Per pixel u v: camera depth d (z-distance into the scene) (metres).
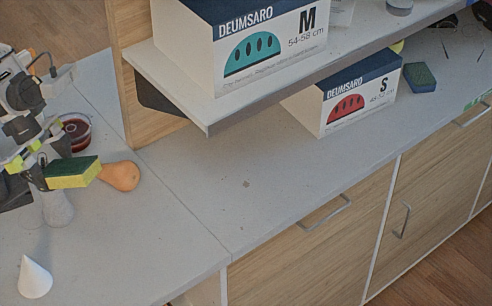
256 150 1.522
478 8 1.932
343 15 1.404
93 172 1.151
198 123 1.167
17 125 1.106
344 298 1.970
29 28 3.476
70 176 1.121
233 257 1.317
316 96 1.481
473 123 1.852
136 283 1.251
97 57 1.786
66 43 3.365
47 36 3.416
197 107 1.185
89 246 1.314
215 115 1.169
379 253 1.941
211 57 1.136
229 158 1.502
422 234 2.107
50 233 1.336
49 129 1.170
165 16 1.223
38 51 3.315
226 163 1.491
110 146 1.528
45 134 1.160
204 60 1.164
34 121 1.128
